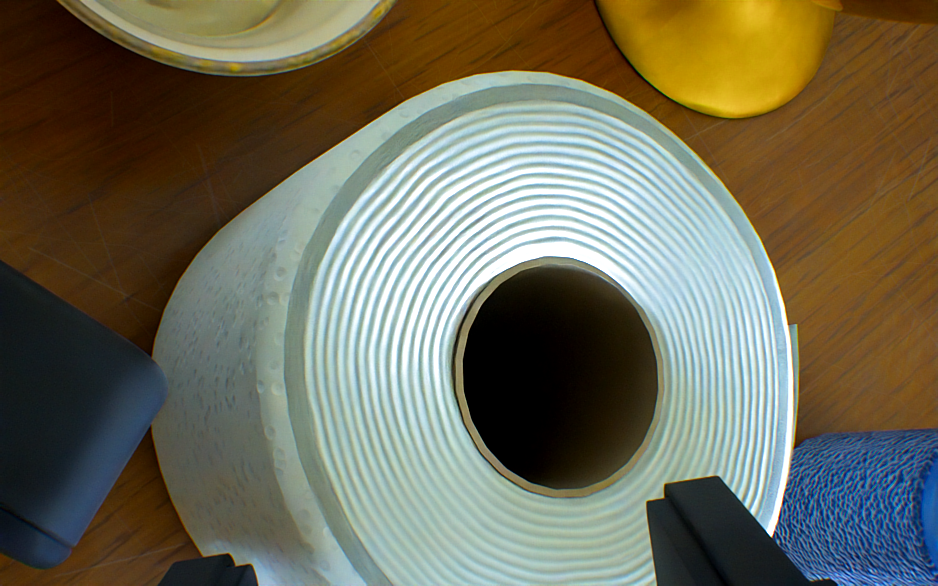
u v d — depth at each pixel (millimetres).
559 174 234
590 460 248
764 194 377
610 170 239
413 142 221
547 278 248
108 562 284
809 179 385
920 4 286
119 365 153
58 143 291
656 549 120
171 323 277
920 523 309
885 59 404
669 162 245
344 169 217
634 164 241
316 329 212
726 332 248
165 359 274
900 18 302
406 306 220
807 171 385
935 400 395
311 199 216
